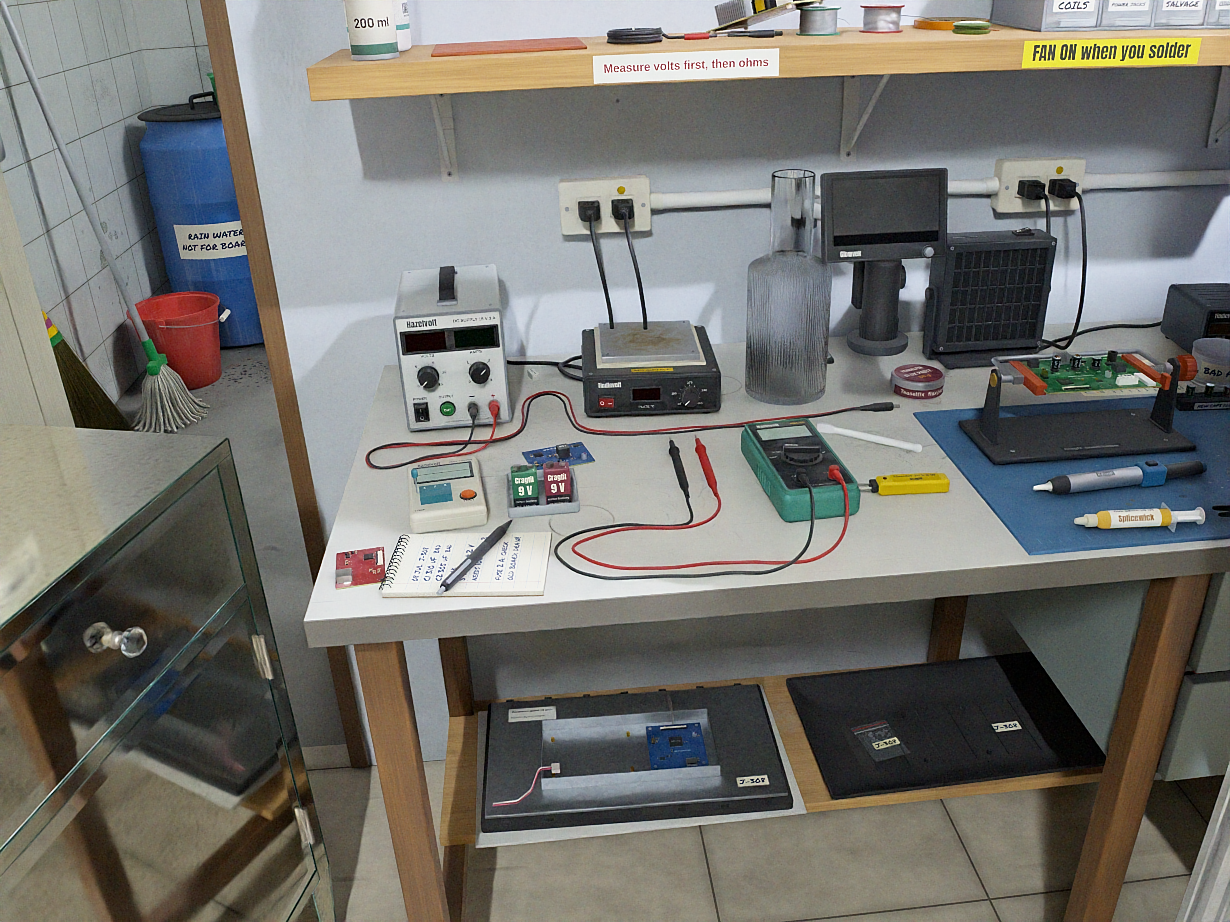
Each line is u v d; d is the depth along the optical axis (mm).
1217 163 1420
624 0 1261
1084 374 1117
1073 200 1398
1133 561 948
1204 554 952
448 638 1593
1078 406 1235
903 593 940
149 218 3670
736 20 1210
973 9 1300
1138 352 1172
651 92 1314
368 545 1008
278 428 3058
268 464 2844
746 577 936
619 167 1354
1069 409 1229
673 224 1395
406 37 1177
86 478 1017
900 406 1259
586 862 1573
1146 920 1434
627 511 1051
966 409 1236
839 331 1487
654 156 1351
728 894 1510
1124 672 1130
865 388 1313
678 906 1494
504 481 1119
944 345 1356
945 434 1179
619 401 1236
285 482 2744
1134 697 1098
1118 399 1248
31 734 832
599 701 1651
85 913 906
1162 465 1047
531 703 1652
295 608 2213
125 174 3471
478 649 1685
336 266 1380
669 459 1152
